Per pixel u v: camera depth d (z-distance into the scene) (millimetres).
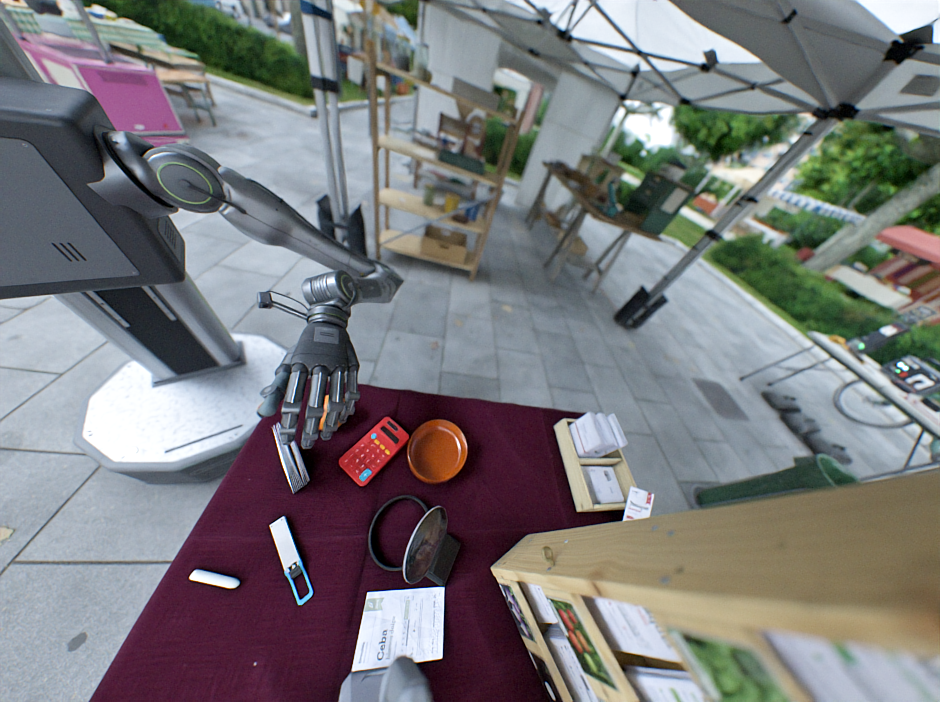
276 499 376
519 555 364
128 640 261
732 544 145
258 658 278
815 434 2345
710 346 2973
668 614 149
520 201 4437
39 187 339
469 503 451
